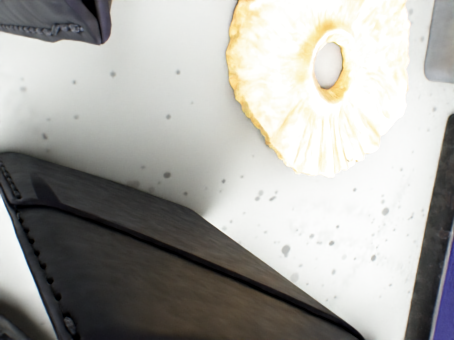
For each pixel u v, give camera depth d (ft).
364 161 0.696
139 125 0.528
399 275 0.790
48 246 0.280
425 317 0.792
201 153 0.571
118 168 0.528
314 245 0.689
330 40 0.593
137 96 0.519
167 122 0.542
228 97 0.570
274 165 0.624
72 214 0.343
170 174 0.558
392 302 0.797
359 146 0.640
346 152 0.638
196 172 0.574
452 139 0.745
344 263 0.725
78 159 0.506
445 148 0.755
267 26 0.544
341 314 0.747
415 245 0.791
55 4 0.170
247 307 0.297
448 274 0.776
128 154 0.529
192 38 0.533
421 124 0.732
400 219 0.760
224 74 0.561
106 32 0.172
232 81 0.555
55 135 0.490
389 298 0.791
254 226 0.632
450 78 0.679
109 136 0.515
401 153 0.727
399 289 0.798
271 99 0.560
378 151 0.704
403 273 0.793
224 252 0.402
